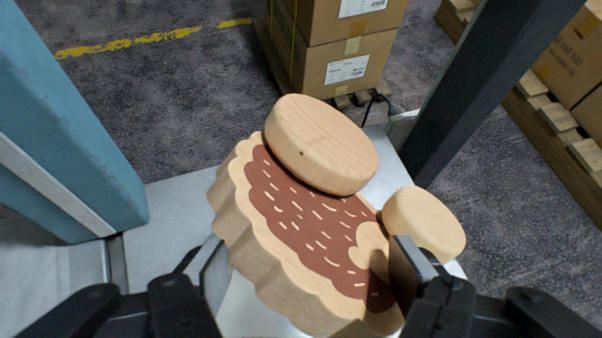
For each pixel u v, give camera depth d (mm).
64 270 338
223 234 136
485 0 334
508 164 1276
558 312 86
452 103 393
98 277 338
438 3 1711
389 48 1185
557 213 1191
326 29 1017
